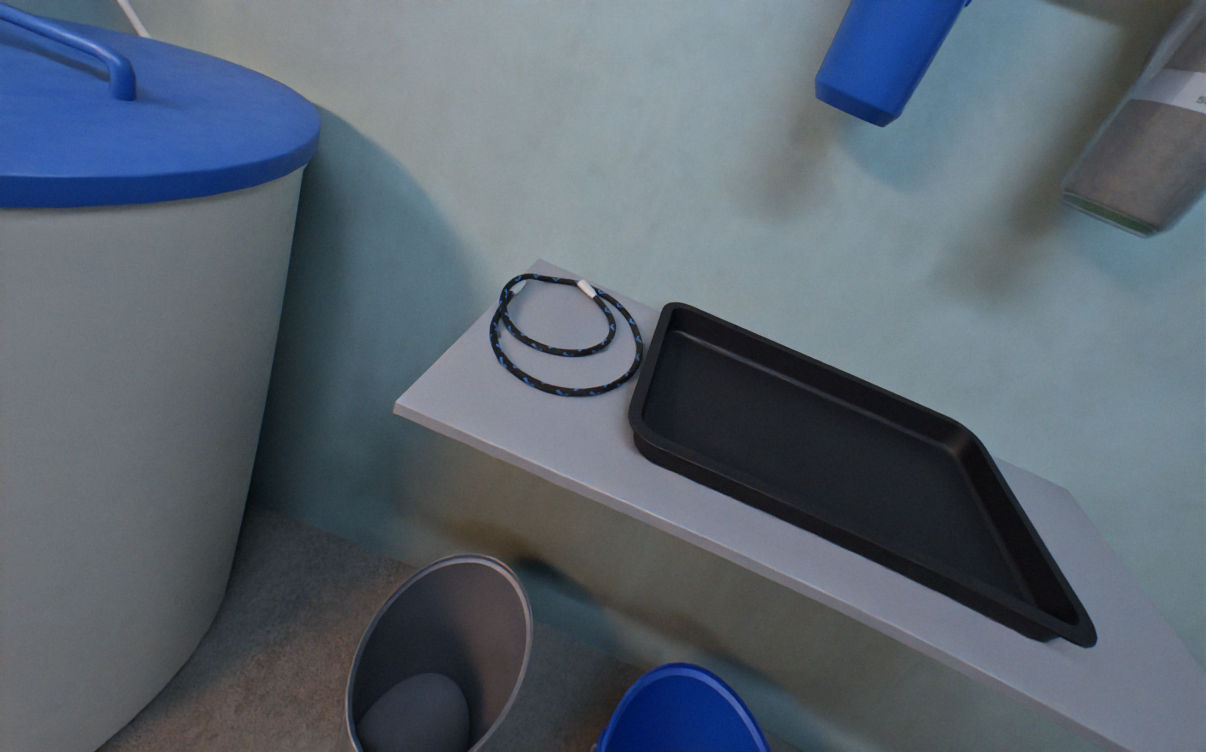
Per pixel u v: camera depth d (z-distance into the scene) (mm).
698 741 766
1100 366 632
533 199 674
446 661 822
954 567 485
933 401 681
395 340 784
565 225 679
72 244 388
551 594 912
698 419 529
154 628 648
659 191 645
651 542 838
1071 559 569
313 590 867
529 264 706
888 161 592
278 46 660
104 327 430
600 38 597
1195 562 696
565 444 442
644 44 592
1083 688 437
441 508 885
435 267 731
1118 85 535
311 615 840
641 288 692
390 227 721
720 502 450
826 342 677
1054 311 619
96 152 382
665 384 558
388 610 688
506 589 763
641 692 719
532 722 825
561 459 427
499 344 511
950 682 830
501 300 560
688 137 618
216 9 656
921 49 435
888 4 428
